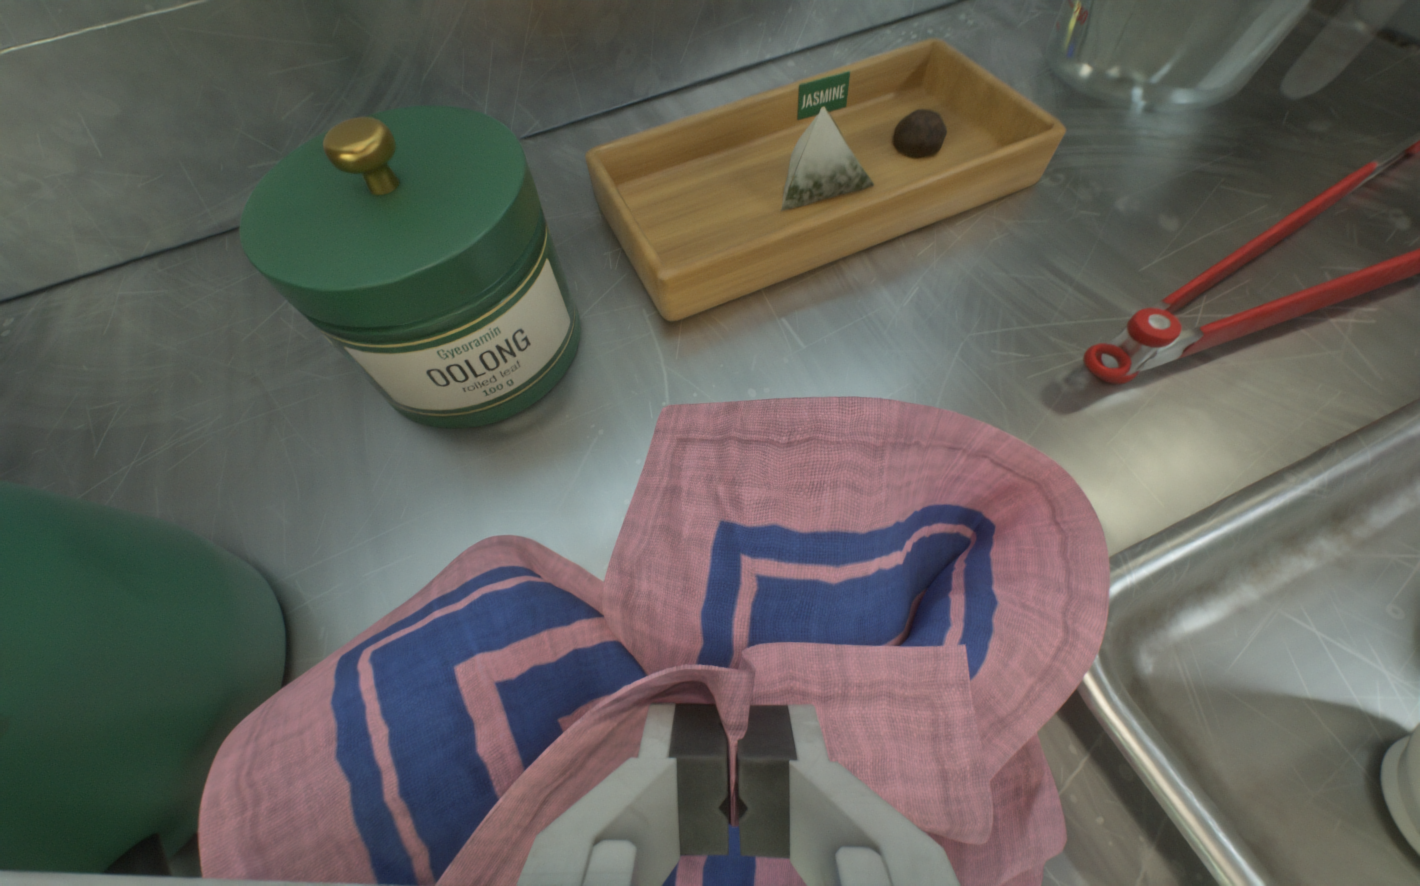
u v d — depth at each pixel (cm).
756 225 27.9
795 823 8.7
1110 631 16.5
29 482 23.9
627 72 33.4
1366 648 17.2
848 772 8.4
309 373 25.9
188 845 16.8
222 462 23.7
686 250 27.3
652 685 9.9
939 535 18.0
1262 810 15.4
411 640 14.6
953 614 13.3
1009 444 16.3
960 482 17.1
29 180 26.3
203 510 22.6
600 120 34.5
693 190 29.6
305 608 20.2
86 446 24.6
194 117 26.9
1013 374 23.1
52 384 26.6
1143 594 16.9
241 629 17.3
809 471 11.8
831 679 11.6
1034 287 25.4
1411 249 25.0
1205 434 21.2
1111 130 30.6
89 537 14.6
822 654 11.7
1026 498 17.4
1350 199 26.8
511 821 10.4
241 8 24.6
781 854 9.0
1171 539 17.2
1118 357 21.4
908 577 14.5
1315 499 17.8
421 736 12.9
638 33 32.0
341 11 26.0
